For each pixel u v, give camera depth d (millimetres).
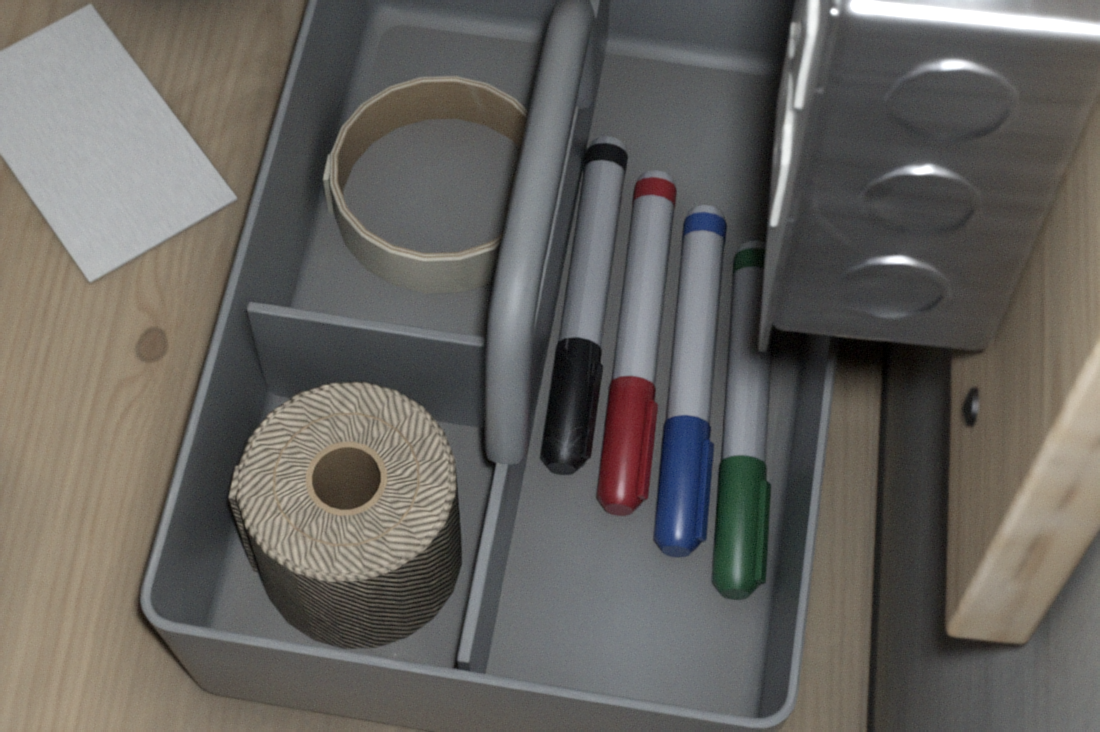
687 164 755
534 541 682
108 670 663
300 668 604
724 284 730
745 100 769
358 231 712
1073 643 384
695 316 706
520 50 780
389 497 621
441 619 668
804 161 336
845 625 672
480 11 780
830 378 632
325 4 715
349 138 738
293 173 701
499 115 751
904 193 346
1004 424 373
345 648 662
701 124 764
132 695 659
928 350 624
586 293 710
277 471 625
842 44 312
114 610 673
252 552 660
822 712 658
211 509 652
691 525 668
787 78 374
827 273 373
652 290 712
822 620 673
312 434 631
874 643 678
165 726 654
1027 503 354
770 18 755
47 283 733
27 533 686
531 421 690
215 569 666
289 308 653
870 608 676
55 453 700
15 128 764
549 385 710
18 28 789
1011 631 408
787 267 374
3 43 785
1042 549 371
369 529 616
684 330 705
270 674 617
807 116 327
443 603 668
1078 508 353
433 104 755
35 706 657
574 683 658
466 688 593
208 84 776
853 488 696
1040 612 398
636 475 678
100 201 749
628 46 779
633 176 752
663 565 678
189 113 770
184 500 620
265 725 654
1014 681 436
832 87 322
